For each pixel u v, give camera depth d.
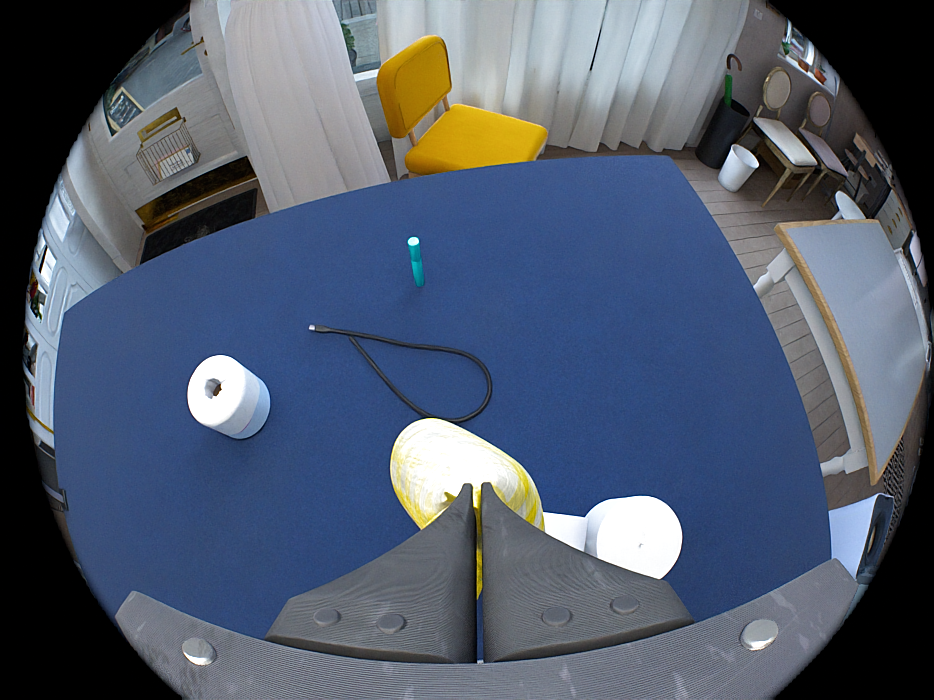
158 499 0.533
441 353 0.671
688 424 0.637
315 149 1.141
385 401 0.635
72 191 0.854
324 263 0.734
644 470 0.605
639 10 1.083
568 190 0.833
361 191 0.811
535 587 0.059
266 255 0.739
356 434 0.612
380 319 0.691
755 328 0.722
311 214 0.783
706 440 0.626
